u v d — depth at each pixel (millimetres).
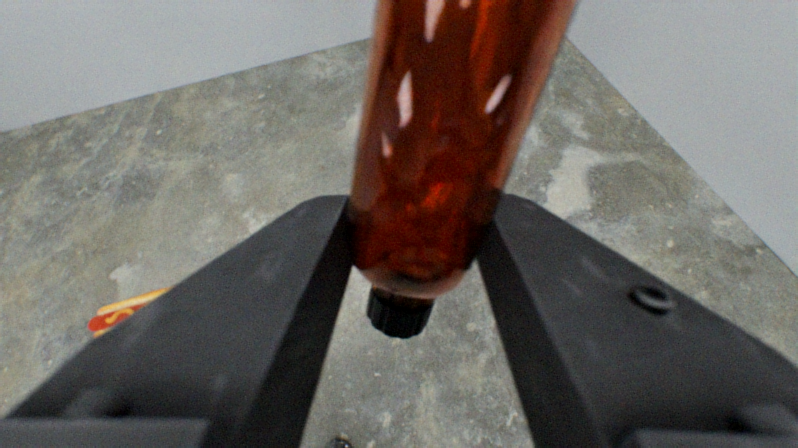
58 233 448
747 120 384
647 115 505
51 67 483
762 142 378
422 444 323
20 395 355
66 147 522
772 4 332
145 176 490
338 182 473
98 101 553
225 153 506
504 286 69
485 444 321
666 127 482
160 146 516
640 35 474
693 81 427
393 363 358
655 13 444
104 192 478
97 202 470
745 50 365
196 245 433
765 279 388
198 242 435
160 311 53
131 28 475
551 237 70
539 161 479
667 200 442
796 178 359
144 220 454
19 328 389
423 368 355
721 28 379
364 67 589
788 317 367
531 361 53
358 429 331
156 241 438
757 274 391
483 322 375
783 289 382
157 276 414
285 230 76
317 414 338
